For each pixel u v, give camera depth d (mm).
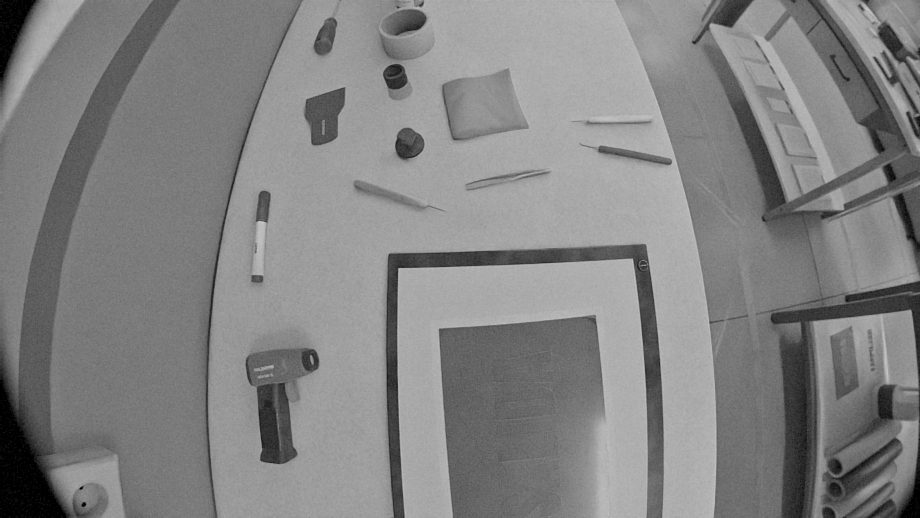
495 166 423
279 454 278
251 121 474
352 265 383
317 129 439
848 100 762
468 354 343
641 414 318
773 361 1133
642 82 474
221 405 322
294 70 489
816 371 917
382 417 328
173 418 268
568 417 320
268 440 283
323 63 491
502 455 308
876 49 648
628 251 379
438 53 490
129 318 236
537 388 331
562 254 378
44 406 113
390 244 391
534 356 342
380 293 372
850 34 663
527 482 297
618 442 309
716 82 1633
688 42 1741
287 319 361
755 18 1922
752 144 1494
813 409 875
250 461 301
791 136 1298
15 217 111
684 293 369
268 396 299
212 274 385
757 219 1352
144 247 266
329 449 313
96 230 201
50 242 148
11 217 107
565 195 410
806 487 779
